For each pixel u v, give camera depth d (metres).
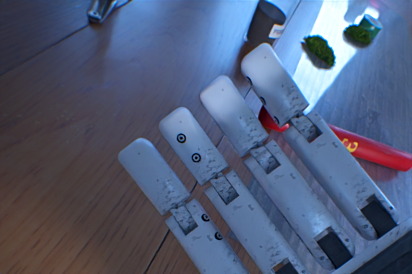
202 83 0.306
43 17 0.257
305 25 0.497
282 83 0.118
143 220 0.205
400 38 0.700
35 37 0.243
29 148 0.195
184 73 0.301
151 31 0.312
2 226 0.167
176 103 0.275
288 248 0.117
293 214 0.118
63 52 0.248
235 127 0.119
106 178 0.208
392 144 0.417
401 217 0.338
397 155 0.360
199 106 0.287
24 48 0.233
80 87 0.237
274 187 0.119
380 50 0.596
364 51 0.554
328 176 0.118
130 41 0.290
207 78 0.314
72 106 0.225
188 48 0.325
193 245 0.120
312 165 0.120
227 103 0.118
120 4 0.312
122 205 0.203
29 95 0.214
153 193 0.120
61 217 0.183
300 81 0.394
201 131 0.120
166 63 0.297
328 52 0.450
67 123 0.216
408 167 0.372
